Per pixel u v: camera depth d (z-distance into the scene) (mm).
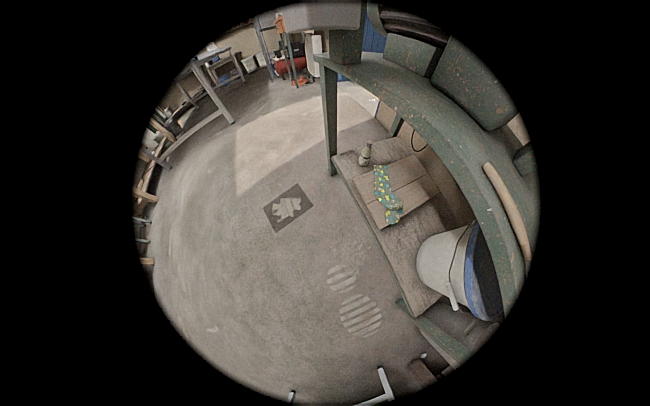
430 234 432
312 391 295
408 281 377
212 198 709
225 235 625
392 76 130
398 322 473
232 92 1403
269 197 707
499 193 62
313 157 798
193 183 761
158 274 454
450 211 462
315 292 543
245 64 1453
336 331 469
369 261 594
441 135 85
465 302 157
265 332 446
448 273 211
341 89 1152
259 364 352
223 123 1030
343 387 314
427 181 470
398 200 438
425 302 343
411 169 488
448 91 113
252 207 687
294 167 774
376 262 591
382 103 780
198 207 685
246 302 501
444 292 242
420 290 362
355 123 918
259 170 773
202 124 779
